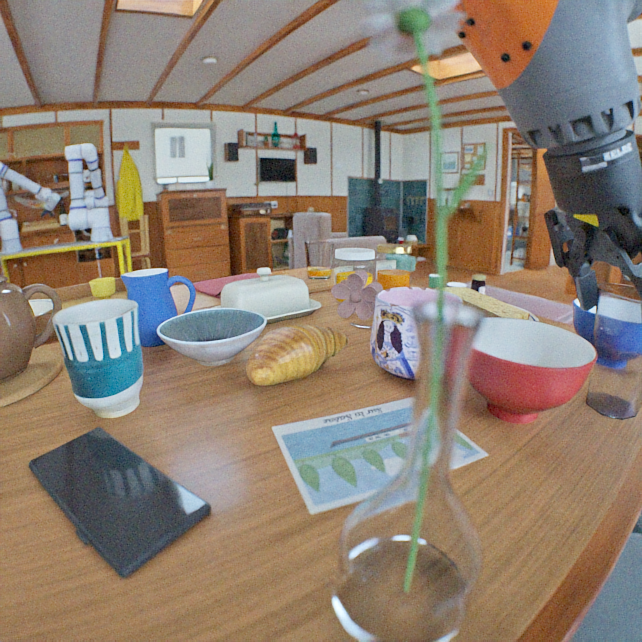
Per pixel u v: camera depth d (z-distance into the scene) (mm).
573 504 204
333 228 5636
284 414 333
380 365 394
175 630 139
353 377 403
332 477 251
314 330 406
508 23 170
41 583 149
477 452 269
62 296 720
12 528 180
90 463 241
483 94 3457
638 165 199
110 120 3522
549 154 243
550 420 303
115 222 3892
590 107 178
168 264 4055
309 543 196
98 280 642
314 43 2514
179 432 302
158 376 404
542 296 3828
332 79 3408
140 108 3653
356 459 269
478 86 3303
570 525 188
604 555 162
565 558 166
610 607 330
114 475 232
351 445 286
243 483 245
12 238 2690
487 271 5137
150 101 3545
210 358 404
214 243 4302
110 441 269
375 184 5586
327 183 5361
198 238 4175
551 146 217
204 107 4057
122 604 148
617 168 198
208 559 182
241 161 4549
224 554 187
